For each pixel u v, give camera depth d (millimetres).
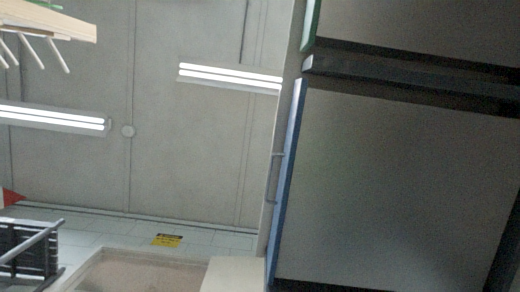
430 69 675
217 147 2489
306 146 563
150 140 2468
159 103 2396
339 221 601
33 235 1651
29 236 1652
